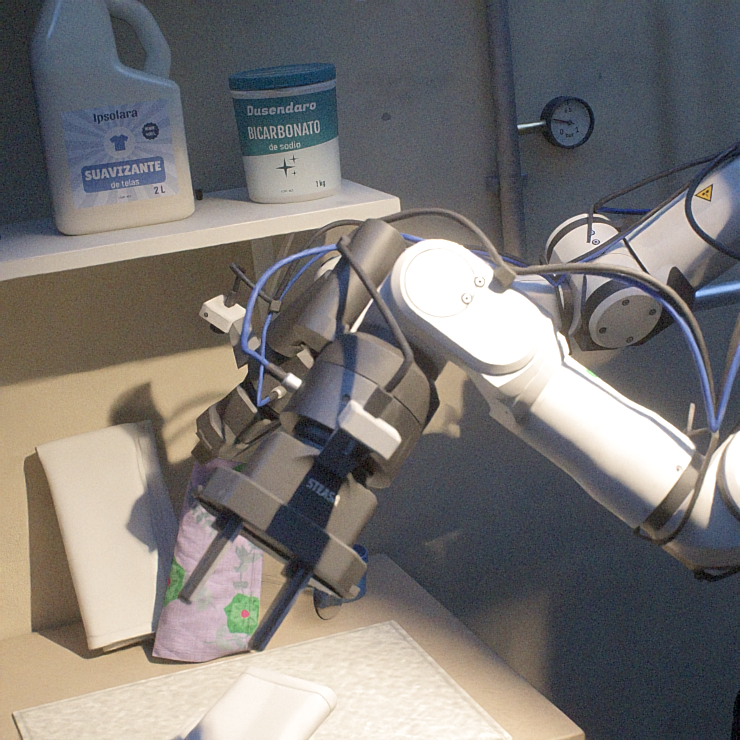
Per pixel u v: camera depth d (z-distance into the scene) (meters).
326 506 1.133
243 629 1.825
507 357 1.142
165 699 1.741
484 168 2.026
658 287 1.135
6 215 1.849
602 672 2.234
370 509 1.142
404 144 1.985
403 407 1.144
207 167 1.913
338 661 1.786
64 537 1.872
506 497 2.131
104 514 1.890
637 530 1.239
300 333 1.191
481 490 2.117
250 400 1.729
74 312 1.897
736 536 1.154
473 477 2.110
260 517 1.117
